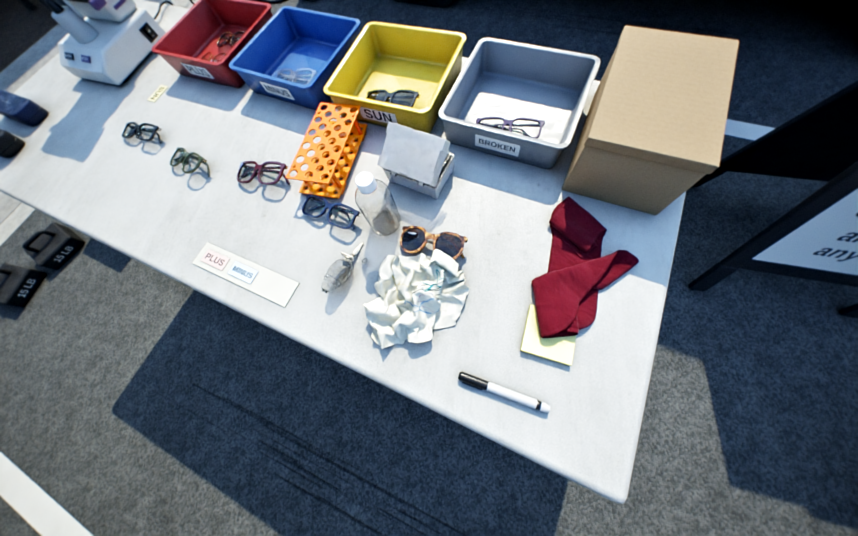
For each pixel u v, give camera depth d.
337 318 0.504
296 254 0.559
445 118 0.543
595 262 0.470
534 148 0.521
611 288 0.468
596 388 0.421
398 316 0.475
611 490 0.378
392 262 0.506
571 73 0.590
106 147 0.734
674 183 0.430
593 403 0.414
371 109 0.607
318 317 0.508
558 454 0.398
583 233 0.488
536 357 0.445
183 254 0.590
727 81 0.425
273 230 0.585
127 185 0.678
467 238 0.492
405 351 0.471
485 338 0.463
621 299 0.460
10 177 0.737
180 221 0.621
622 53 0.468
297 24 0.762
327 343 0.490
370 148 0.631
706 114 0.409
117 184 0.683
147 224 0.629
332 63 0.656
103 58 0.764
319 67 0.742
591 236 0.487
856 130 0.831
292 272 0.546
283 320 0.514
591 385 0.423
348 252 0.547
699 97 0.421
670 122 0.412
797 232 0.840
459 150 0.600
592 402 0.415
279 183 0.626
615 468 0.385
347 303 0.511
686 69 0.441
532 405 0.412
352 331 0.493
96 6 0.720
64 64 0.806
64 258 1.557
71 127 0.779
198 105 0.750
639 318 0.447
